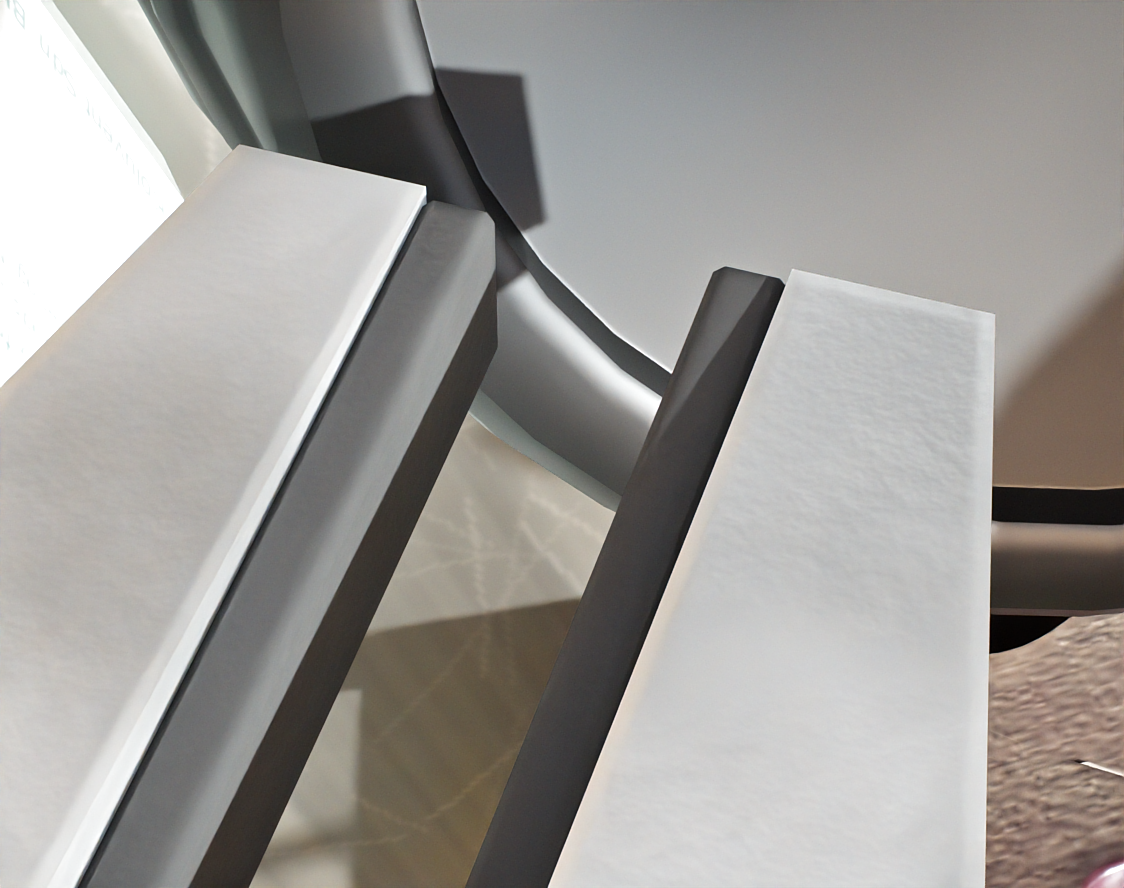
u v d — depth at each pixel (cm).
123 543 6.9
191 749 6.6
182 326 7.4
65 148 18.9
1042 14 8.8
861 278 9.4
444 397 7.6
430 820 27.0
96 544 6.9
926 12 8.8
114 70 21.2
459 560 24.8
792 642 6.7
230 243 7.6
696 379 7.3
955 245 9.3
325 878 27.3
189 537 6.9
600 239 9.2
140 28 21.0
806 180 9.1
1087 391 9.7
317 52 8.4
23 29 19.1
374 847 27.1
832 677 6.6
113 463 7.0
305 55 8.4
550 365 9.2
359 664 25.5
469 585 25.0
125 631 6.7
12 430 7.1
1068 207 9.3
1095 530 9.9
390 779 26.5
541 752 6.6
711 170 9.1
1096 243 9.4
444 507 24.4
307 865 27.1
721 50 8.8
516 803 6.5
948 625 6.7
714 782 6.4
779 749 6.5
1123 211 9.3
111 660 6.6
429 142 8.7
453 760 26.5
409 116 8.6
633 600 6.8
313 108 8.6
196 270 7.5
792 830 6.3
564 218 9.1
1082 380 9.7
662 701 6.5
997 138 9.1
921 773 6.4
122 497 7.0
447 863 27.4
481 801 26.9
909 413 7.2
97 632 6.7
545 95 8.8
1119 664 23.9
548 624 25.5
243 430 7.1
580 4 8.7
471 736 26.3
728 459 7.1
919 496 7.0
